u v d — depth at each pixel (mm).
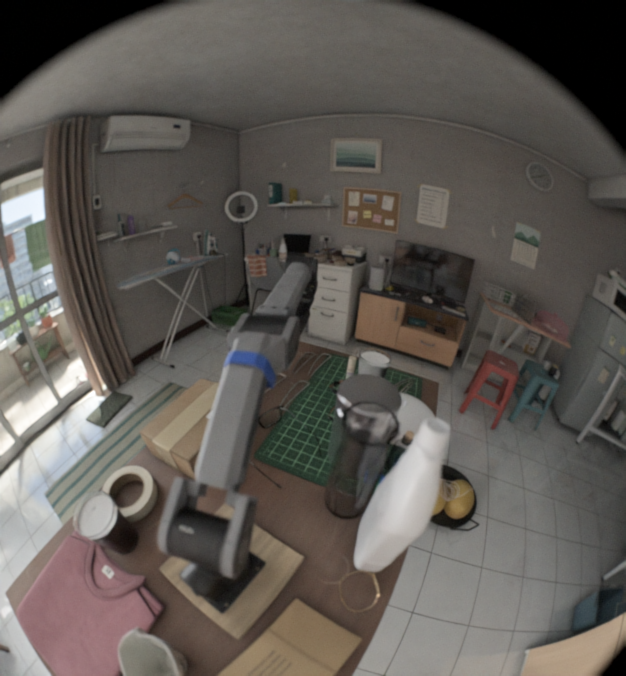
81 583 248
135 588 268
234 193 2127
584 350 1186
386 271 2231
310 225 2307
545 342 1531
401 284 2080
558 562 663
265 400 624
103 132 788
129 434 1481
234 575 207
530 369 1370
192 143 1535
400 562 322
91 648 165
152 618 235
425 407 522
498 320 1850
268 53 461
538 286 1447
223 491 429
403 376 702
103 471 1239
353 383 400
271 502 415
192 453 409
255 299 2475
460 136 1032
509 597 642
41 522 896
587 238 822
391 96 866
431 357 2084
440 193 1506
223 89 865
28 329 1164
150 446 455
